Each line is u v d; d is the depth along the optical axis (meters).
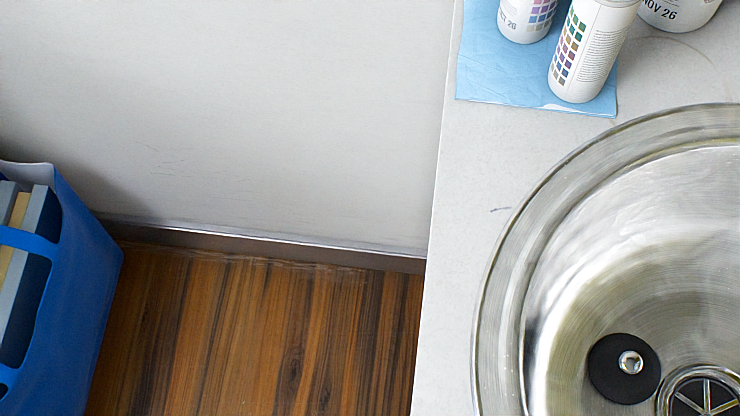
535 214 0.650
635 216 0.757
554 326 0.754
